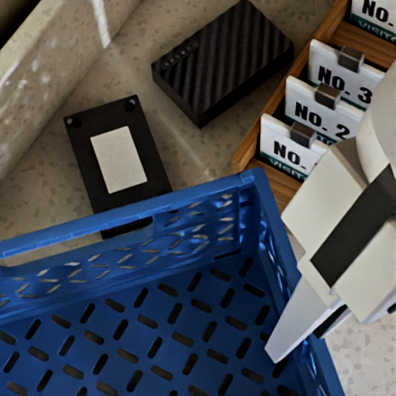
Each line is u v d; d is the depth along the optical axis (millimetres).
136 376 685
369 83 665
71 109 780
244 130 766
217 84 758
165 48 801
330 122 667
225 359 687
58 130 772
